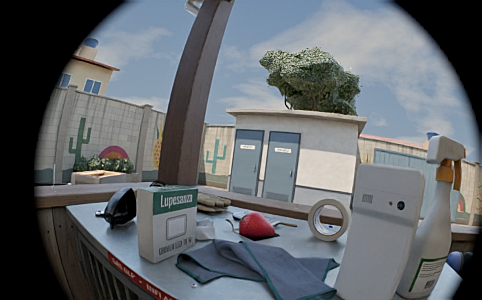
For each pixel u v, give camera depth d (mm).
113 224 312
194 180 966
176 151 853
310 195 5222
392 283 159
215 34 858
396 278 157
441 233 171
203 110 936
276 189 5498
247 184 5784
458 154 172
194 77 822
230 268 269
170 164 867
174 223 278
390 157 6466
